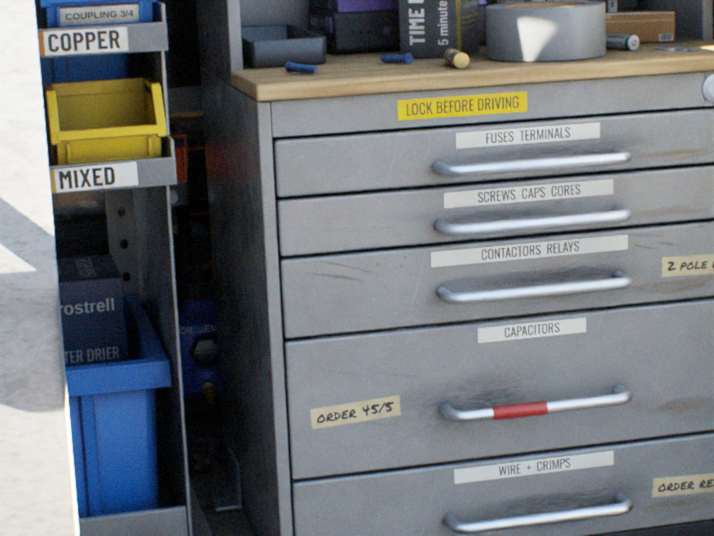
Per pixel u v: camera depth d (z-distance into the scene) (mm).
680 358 1583
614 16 1665
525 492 1574
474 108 1488
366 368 1512
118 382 1592
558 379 1558
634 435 1588
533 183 1513
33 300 1002
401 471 1542
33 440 1020
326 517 1533
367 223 1485
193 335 2016
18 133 984
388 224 1490
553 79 1494
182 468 1613
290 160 1457
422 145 1482
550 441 1569
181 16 1956
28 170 987
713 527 1633
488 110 1491
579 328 1552
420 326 1525
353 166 1471
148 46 1408
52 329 1011
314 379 1503
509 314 1534
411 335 1516
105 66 1545
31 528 1031
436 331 1521
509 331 1537
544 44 1519
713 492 1620
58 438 1024
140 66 1662
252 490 1676
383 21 1678
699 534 1631
